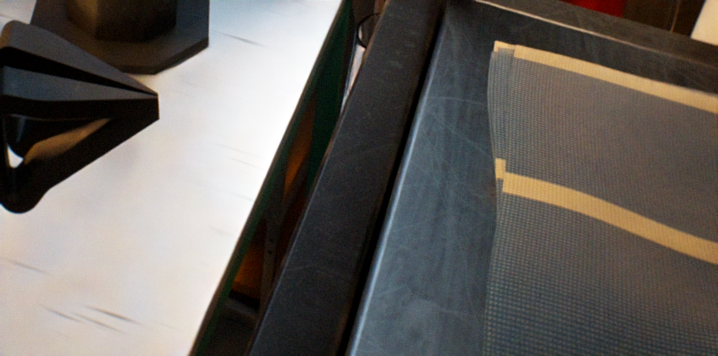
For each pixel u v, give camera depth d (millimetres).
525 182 378
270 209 1843
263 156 966
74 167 450
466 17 490
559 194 375
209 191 916
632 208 377
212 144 971
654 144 411
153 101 463
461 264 351
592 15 507
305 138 2027
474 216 372
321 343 317
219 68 1076
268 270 1898
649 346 321
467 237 362
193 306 805
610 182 387
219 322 1972
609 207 374
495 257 344
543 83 436
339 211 368
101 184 906
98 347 762
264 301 1929
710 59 486
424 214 369
